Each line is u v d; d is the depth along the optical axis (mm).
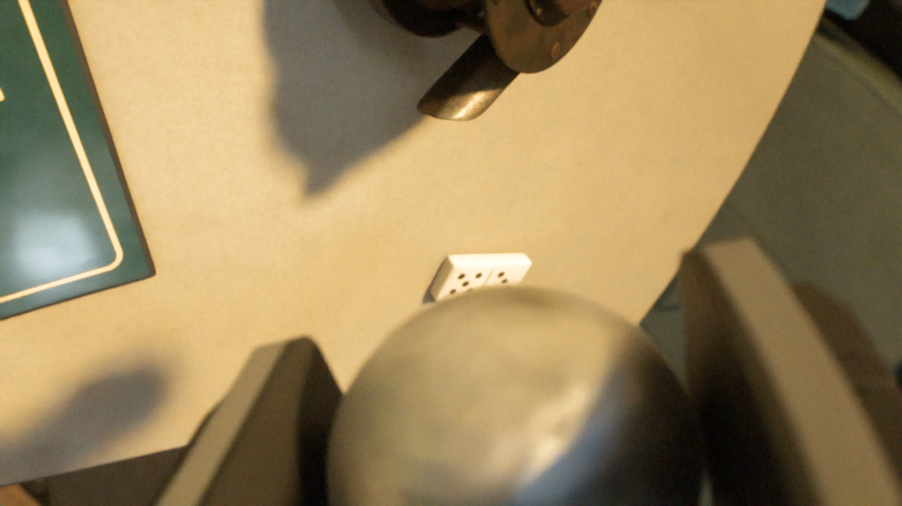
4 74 124
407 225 206
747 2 121
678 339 1167
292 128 160
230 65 139
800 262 741
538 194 202
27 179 153
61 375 242
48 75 127
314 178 178
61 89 132
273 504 56
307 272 218
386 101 156
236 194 178
